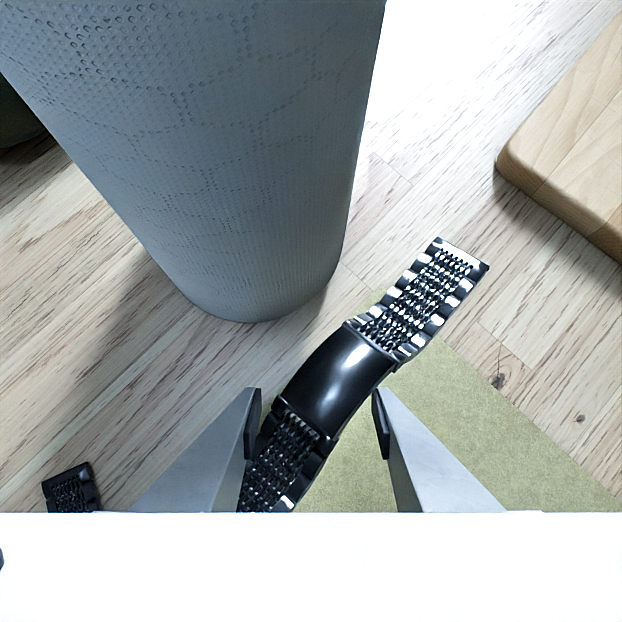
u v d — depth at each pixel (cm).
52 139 32.1
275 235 18.0
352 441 27.5
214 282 22.2
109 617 5.8
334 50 11.1
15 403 27.9
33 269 29.9
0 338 28.8
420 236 30.9
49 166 31.7
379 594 6.1
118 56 9.1
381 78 33.8
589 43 34.8
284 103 11.5
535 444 27.6
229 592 6.2
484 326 29.5
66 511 26.2
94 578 6.4
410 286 20.1
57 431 27.6
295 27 9.6
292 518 7.5
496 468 27.2
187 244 18.1
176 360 28.7
